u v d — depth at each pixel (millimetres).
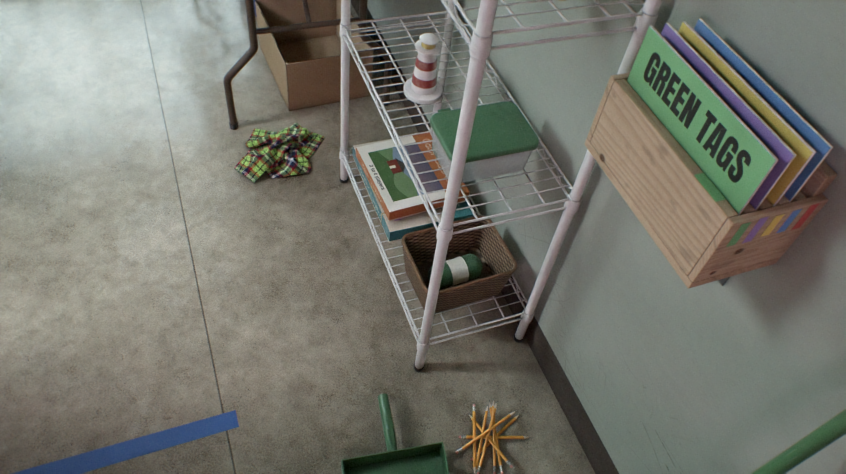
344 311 1879
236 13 2716
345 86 1889
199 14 2684
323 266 1969
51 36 2494
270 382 1719
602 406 1571
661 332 1292
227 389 1694
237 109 2356
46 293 1810
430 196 1871
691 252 917
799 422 1012
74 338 1736
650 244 1265
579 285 1552
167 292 1854
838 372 926
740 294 1071
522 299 1819
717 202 854
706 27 947
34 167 2085
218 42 2584
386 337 1841
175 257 1931
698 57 896
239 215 2056
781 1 887
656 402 1358
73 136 2187
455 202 1274
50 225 1953
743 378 1106
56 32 2512
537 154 1607
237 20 2687
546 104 1517
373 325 1861
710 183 875
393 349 1820
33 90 2302
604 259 1427
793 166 824
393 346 1826
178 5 2707
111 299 1821
